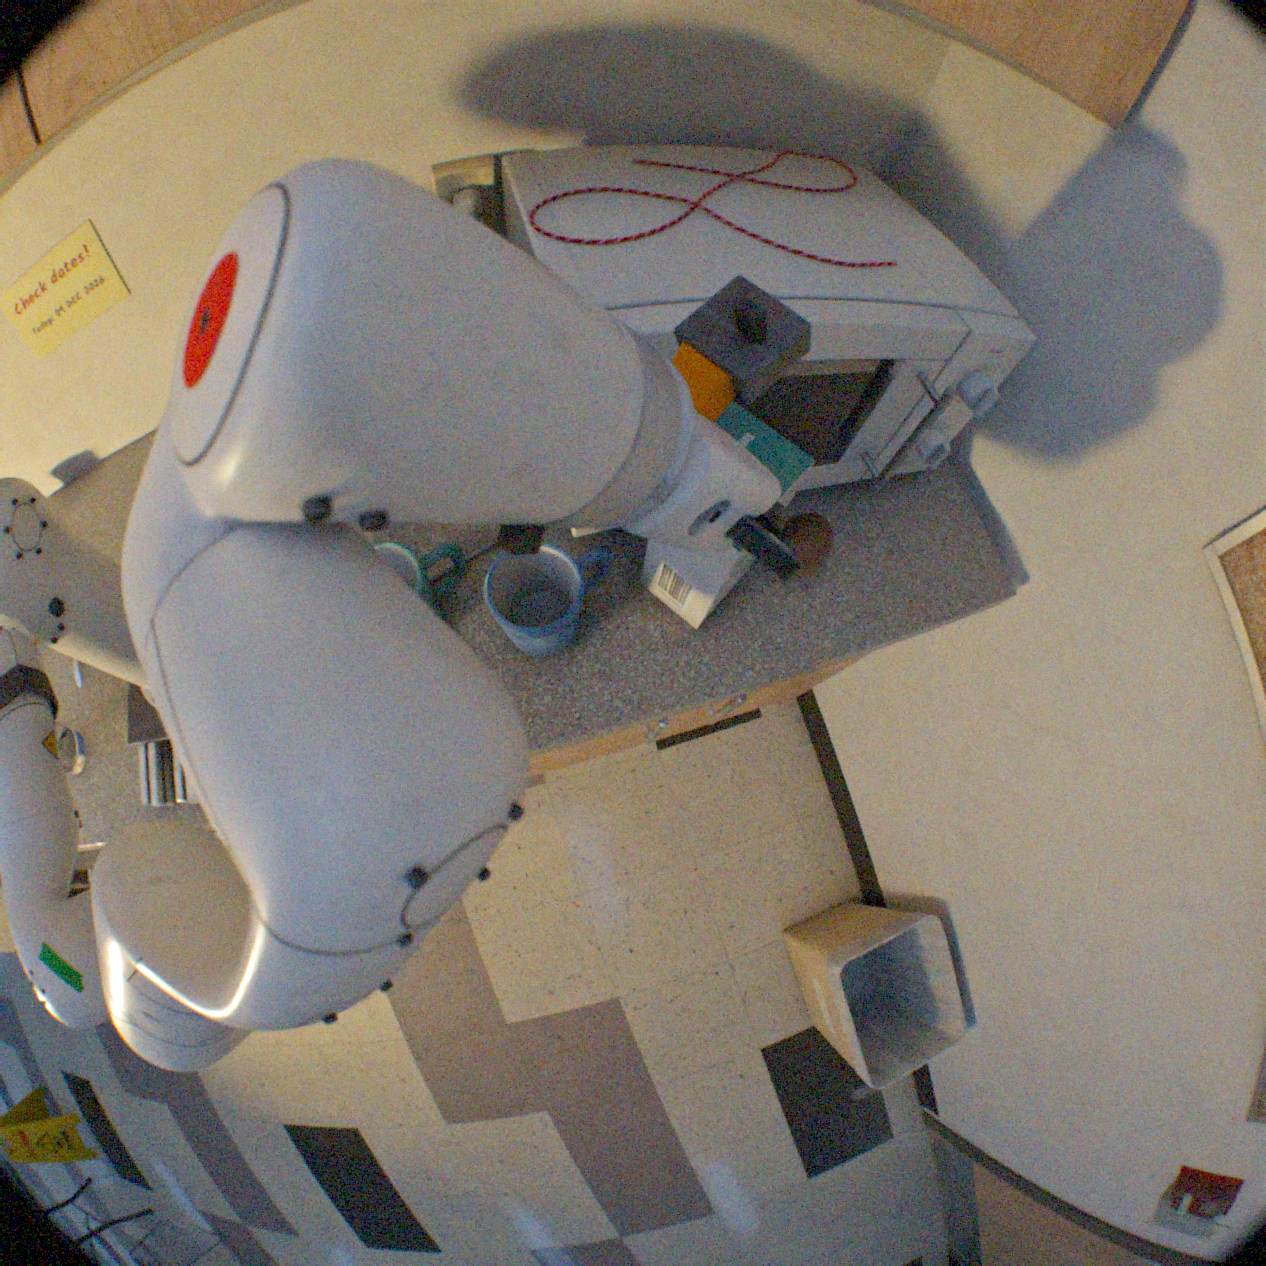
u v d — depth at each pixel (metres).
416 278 0.063
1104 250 0.323
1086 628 0.533
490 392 0.088
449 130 0.371
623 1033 1.111
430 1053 1.019
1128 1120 0.344
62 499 0.472
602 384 0.118
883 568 0.574
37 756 0.168
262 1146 0.749
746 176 0.403
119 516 0.480
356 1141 0.854
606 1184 0.918
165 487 0.082
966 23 0.135
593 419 0.120
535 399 0.099
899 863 1.107
